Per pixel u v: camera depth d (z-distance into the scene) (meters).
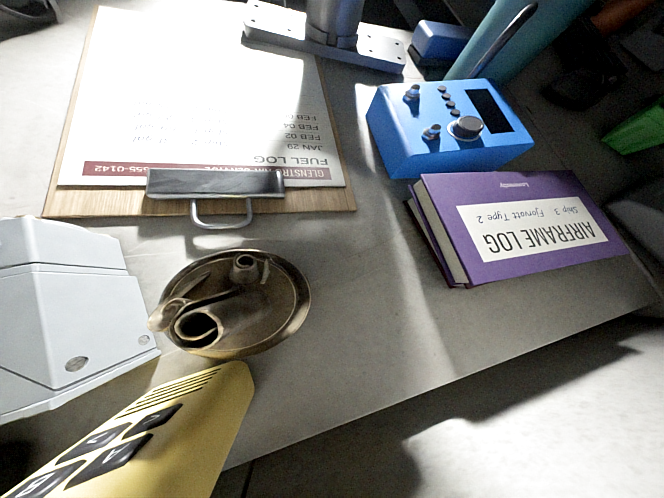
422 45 0.219
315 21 0.176
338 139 0.169
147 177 0.118
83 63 0.143
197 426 0.058
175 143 0.136
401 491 0.094
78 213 0.112
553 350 0.187
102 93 0.137
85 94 0.134
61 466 0.051
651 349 0.162
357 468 0.109
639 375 0.138
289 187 0.145
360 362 0.120
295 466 0.118
